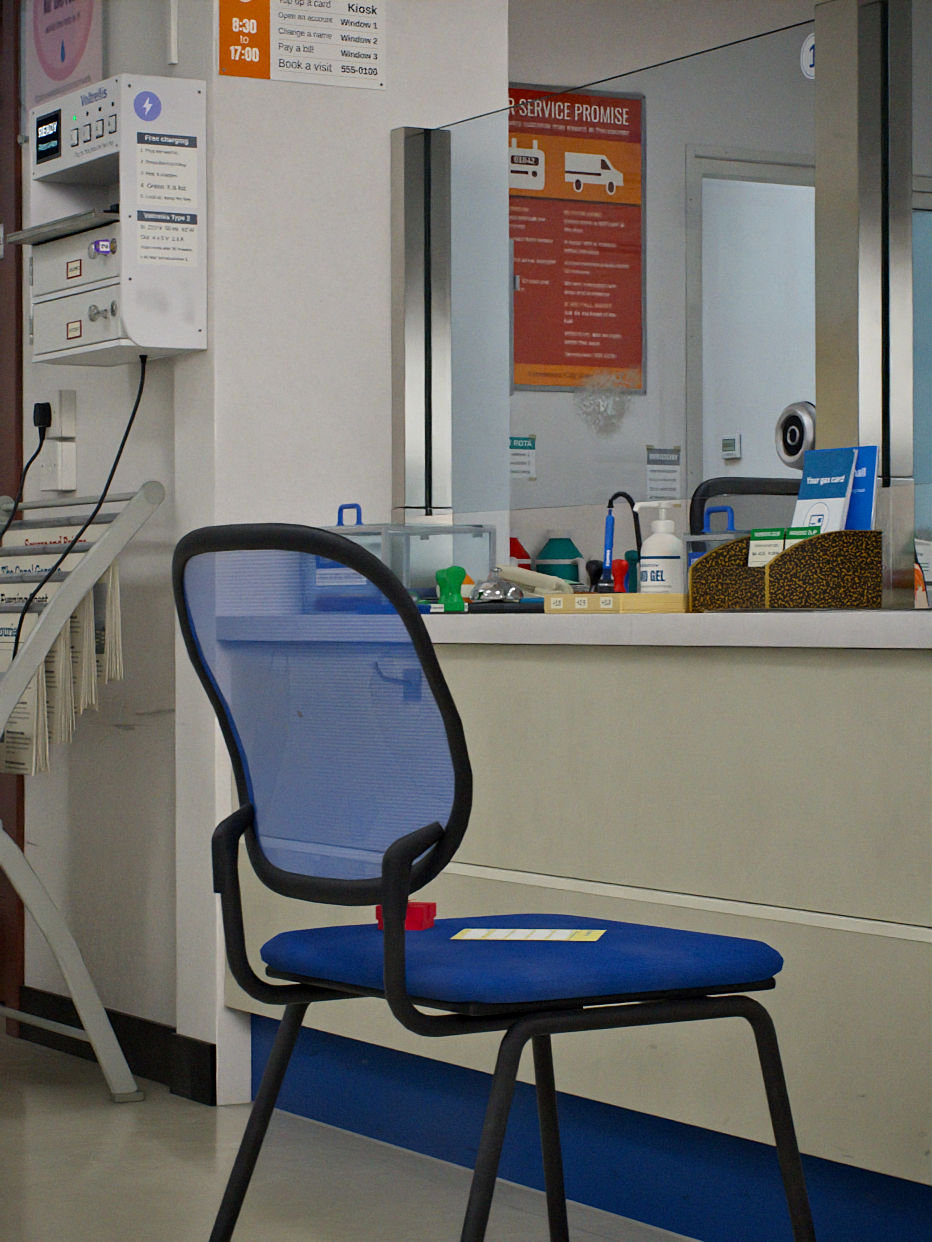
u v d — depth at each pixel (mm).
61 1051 5596
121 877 5382
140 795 5309
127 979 5361
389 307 5125
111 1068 4999
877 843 3488
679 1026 3818
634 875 3931
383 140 5119
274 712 3108
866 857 3506
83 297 5056
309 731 3059
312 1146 4587
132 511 5016
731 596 3922
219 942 4973
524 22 7992
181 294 4966
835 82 4044
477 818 4282
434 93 5167
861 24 4006
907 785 3439
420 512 5096
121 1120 4830
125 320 4918
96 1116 4870
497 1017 3001
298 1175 4349
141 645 5302
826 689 3571
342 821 3040
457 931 3199
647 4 8179
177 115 4962
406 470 5084
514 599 4672
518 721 4183
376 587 2890
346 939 3166
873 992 3474
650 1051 3876
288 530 2944
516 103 7969
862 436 4007
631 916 3913
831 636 3518
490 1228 3967
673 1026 3830
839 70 4036
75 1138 4664
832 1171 3622
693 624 3764
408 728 2938
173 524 5184
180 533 5086
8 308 5799
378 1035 4513
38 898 4937
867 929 3481
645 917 3885
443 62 5175
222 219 4974
